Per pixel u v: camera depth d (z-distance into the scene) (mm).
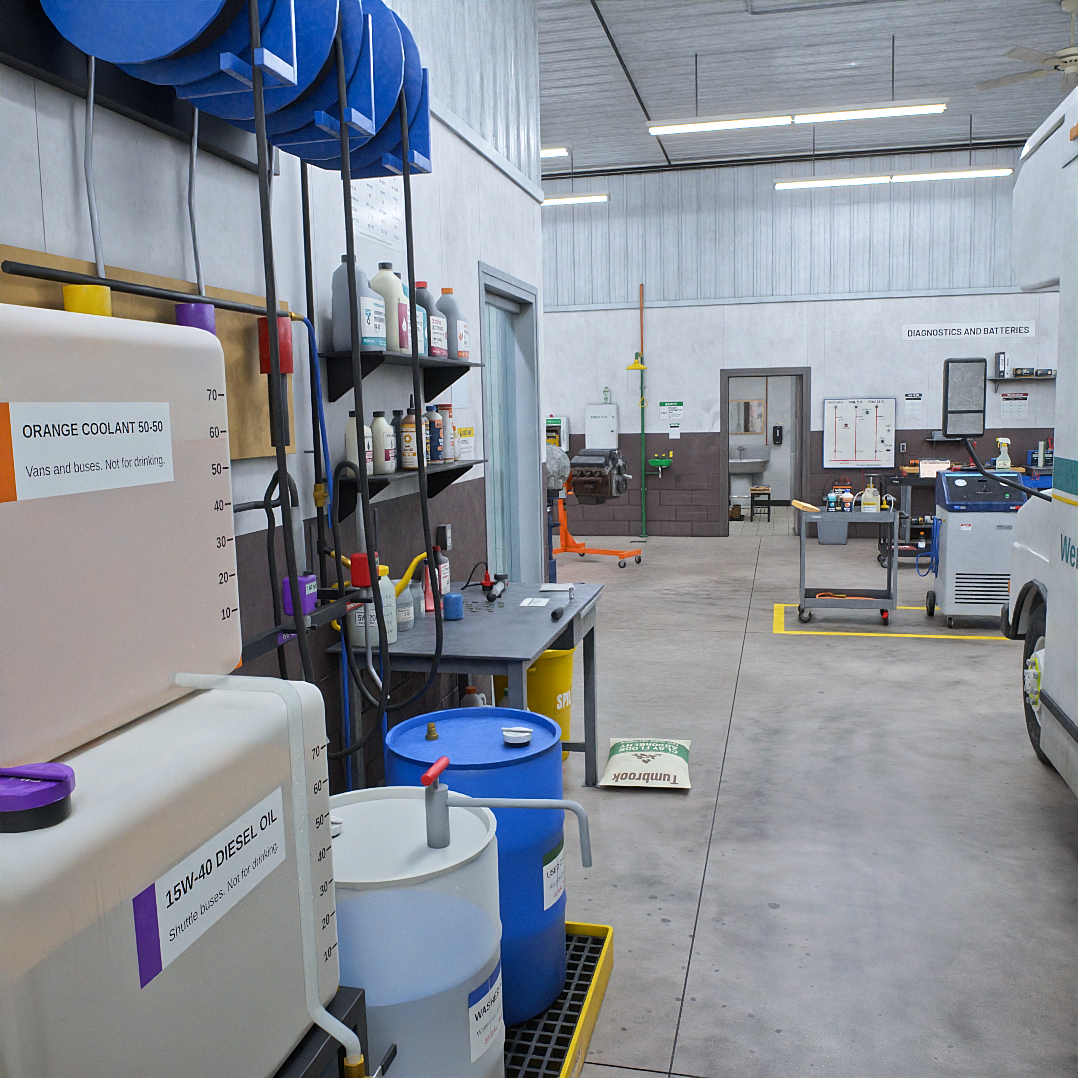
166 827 1145
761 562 10482
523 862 2474
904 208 11581
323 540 3092
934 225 11531
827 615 7784
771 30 7841
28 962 935
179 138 2398
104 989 1037
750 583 9261
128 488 1290
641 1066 2485
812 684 5876
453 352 3934
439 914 1854
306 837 1488
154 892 1122
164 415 1364
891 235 11642
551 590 4163
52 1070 961
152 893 1118
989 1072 2418
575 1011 2614
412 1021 1852
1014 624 4873
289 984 1437
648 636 7211
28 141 1922
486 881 1955
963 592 7135
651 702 5595
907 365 11805
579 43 8073
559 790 2586
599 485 10356
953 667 6171
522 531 6063
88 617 1216
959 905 3243
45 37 1896
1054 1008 2667
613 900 3344
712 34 7935
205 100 2174
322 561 3101
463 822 2113
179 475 1401
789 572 9819
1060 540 3295
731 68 8745
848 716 5257
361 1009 1639
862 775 4415
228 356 2595
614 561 10774
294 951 1452
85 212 2087
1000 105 9943
